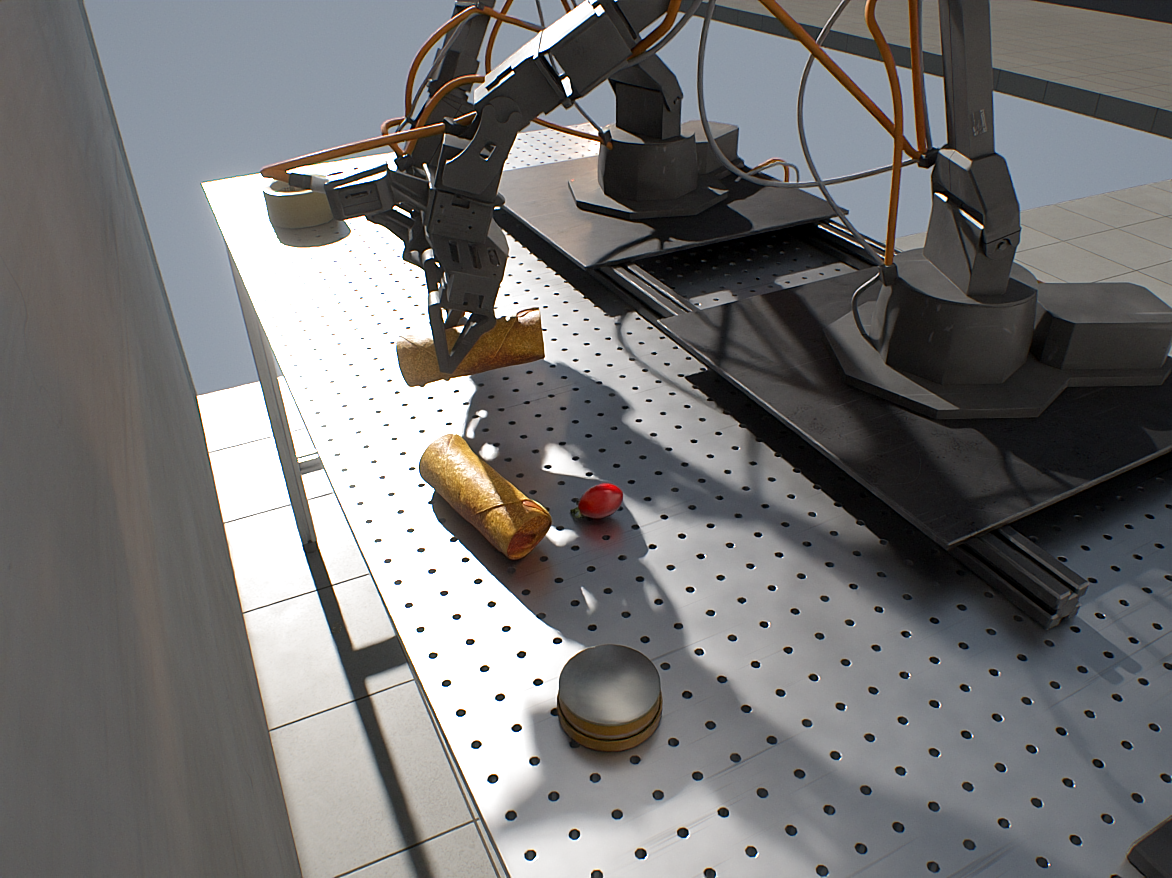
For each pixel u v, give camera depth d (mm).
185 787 530
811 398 731
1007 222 663
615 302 985
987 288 701
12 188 505
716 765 481
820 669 536
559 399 808
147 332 1232
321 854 1236
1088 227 3244
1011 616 568
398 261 1091
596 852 439
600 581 605
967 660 538
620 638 561
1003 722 499
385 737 1405
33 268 508
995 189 657
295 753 1380
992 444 670
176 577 791
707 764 481
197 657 776
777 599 587
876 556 621
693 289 1004
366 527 659
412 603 591
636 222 1086
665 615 577
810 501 675
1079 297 763
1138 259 2984
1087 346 734
